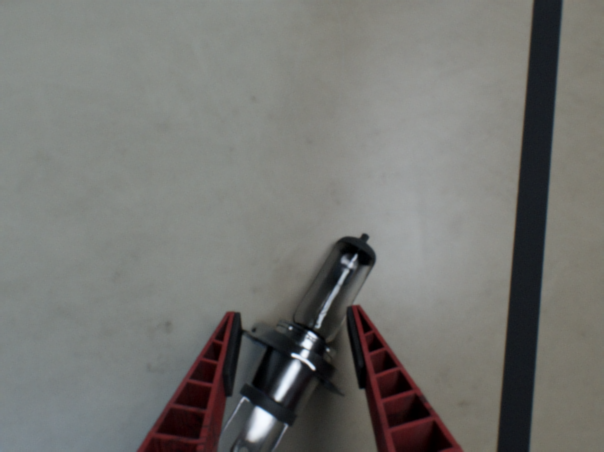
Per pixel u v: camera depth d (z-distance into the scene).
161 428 0.108
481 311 0.178
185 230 0.177
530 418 0.174
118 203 0.178
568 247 0.181
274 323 0.175
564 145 0.186
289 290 0.176
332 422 0.171
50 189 0.177
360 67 0.187
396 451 0.106
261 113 0.183
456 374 0.175
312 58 0.186
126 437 0.169
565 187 0.184
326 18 0.188
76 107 0.181
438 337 0.176
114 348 0.172
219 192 0.179
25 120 0.180
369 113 0.185
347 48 0.187
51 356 0.171
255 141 0.182
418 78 0.187
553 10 0.192
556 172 0.184
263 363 0.145
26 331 0.172
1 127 0.179
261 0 0.188
